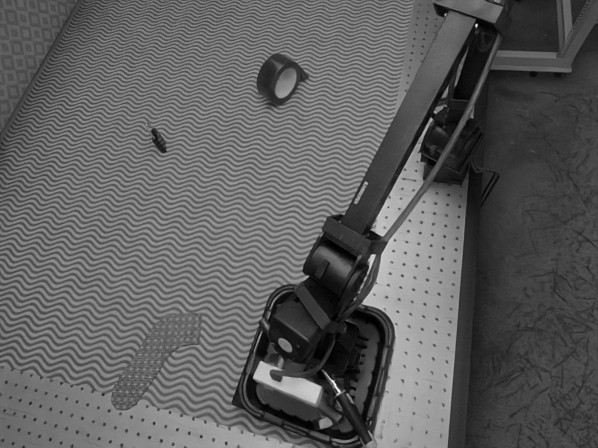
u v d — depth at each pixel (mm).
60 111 1183
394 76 1072
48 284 965
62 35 1317
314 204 955
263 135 1053
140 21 1292
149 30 1270
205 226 970
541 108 2015
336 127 1032
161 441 803
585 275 1676
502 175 1902
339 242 531
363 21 1164
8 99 1187
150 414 819
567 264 1703
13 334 926
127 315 908
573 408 1497
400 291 849
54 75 1247
